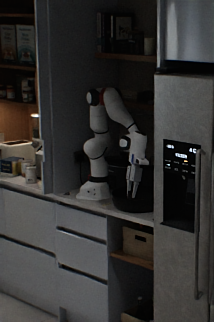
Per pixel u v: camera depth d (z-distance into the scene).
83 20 4.305
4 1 4.999
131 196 3.828
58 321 4.580
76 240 4.299
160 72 3.431
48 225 4.460
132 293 4.375
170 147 3.455
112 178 4.408
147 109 4.207
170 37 3.473
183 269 3.553
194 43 3.380
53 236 4.446
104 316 4.254
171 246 3.580
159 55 3.504
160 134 3.487
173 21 3.442
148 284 4.488
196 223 3.357
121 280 4.270
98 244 4.167
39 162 4.624
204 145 3.311
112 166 4.396
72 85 4.321
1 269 4.918
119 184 4.396
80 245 4.282
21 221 4.649
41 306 4.780
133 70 4.532
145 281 4.458
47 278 4.573
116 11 4.516
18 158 4.834
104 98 3.971
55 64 4.186
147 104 4.211
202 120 3.292
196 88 3.280
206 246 3.421
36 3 4.033
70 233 4.347
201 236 3.430
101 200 4.222
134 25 4.453
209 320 3.516
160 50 3.498
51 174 4.340
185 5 3.374
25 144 4.995
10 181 4.662
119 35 4.343
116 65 4.598
